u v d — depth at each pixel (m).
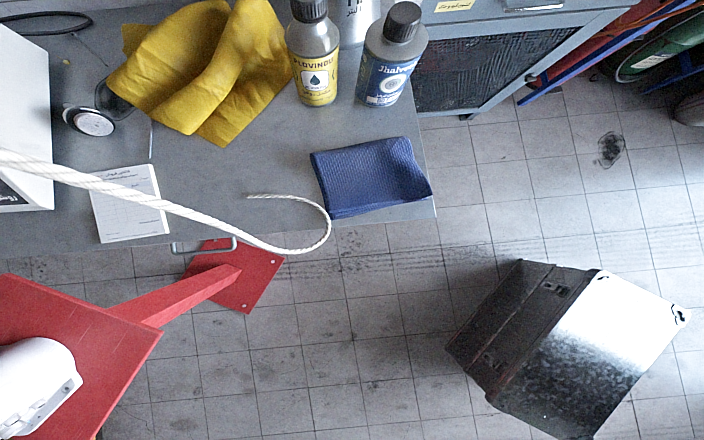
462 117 1.199
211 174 0.334
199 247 1.177
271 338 1.152
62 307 0.398
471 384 1.137
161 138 0.337
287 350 1.149
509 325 0.954
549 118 1.202
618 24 0.685
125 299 1.165
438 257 1.169
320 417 1.132
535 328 0.862
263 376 1.143
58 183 0.334
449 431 1.127
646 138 1.195
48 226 0.331
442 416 1.130
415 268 1.167
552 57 0.736
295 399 1.137
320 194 0.332
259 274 1.156
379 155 0.321
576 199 1.181
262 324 1.156
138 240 0.330
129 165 0.335
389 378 1.140
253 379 1.143
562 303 0.836
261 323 1.156
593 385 0.799
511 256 1.167
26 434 0.380
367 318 1.155
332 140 0.336
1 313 0.398
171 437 1.131
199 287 0.806
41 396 0.348
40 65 0.320
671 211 1.175
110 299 1.165
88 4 0.342
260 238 1.178
